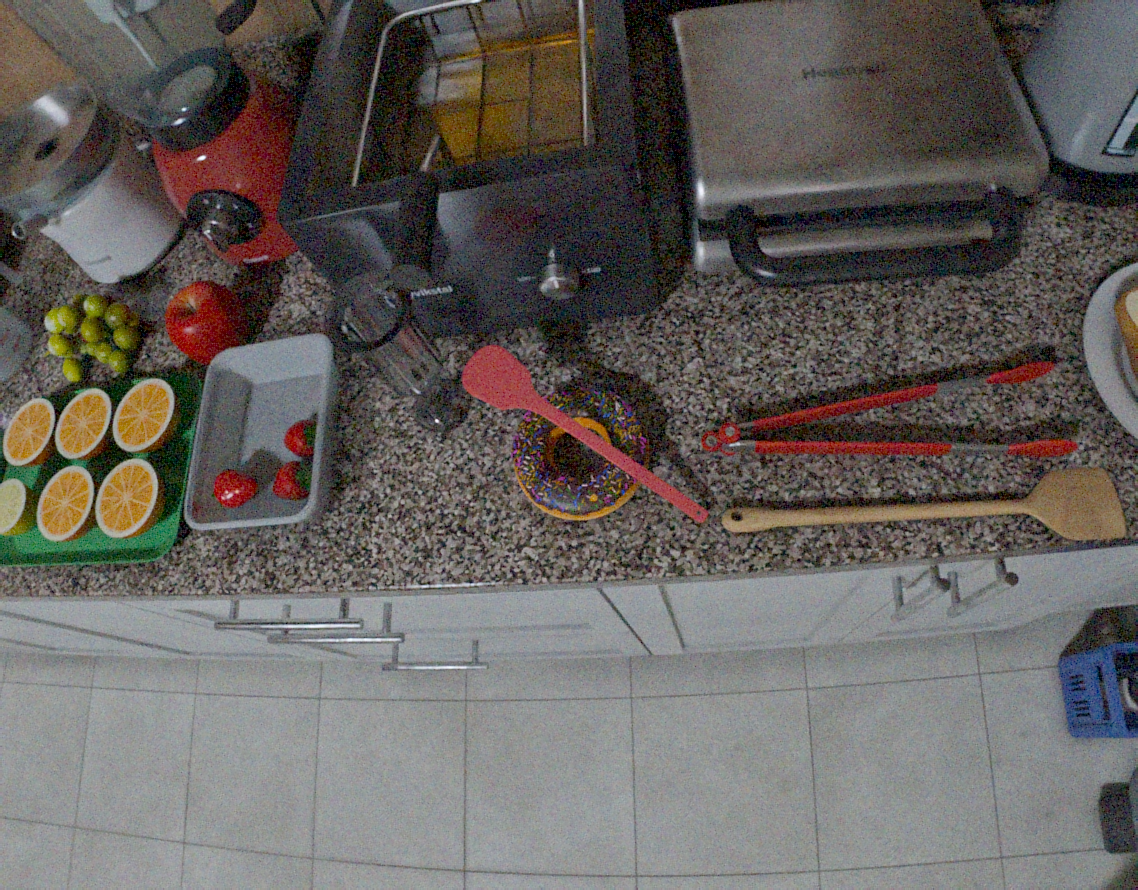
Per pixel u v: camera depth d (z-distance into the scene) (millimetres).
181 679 1552
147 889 1391
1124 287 516
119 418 637
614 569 538
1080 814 1126
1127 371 505
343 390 641
